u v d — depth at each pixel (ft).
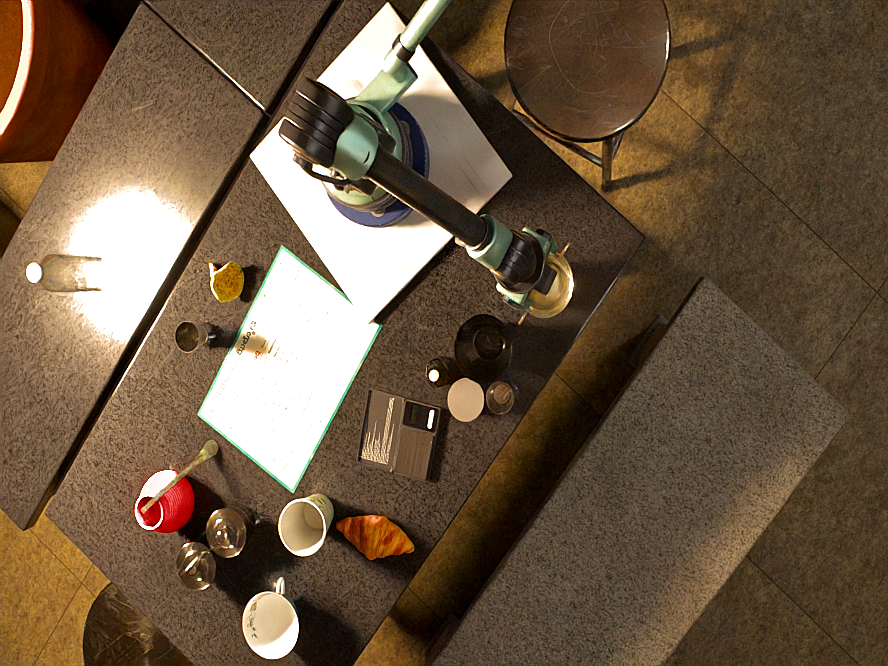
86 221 6.264
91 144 6.201
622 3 5.496
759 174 6.859
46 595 8.270
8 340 6.459
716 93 6.853
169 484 5.001
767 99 6.793
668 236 7.022
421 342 4.989
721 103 6.854
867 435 6.913
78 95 6.816
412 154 4.621
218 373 5.205
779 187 6.843
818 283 6.865
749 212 6.900
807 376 5.559
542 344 4.878
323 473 5.160
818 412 5.566
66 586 8.224
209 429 5.251
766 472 5.657
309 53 6.318
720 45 6.811
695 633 7.296
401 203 4.736
